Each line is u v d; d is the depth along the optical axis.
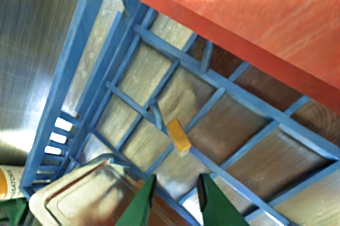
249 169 0.183
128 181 0.236
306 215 0.168
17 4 0.188
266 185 0.178
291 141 0.161
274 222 0.183
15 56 0.222
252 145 0.168
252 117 0.171
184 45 0.176
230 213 0.065
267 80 0.159
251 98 0.159
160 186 0.240
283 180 0.170
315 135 0.144
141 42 0.207
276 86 0.157
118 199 0.218
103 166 0.241
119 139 0.256
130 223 0.073
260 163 0.177
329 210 0.159
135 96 0.227
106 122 0.260
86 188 0.217
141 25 0.193
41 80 0.270
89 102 0.237
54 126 0.223
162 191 0.228
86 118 0.257
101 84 0.228
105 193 0.219
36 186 0.300
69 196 0.207
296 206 0.170
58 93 0.190
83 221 0.195
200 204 0.088
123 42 0.202
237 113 0.176
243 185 0.189
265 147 0.171
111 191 0.222
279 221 0.170
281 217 0.169
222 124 0.185
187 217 0.218
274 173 0.173
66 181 0.212
